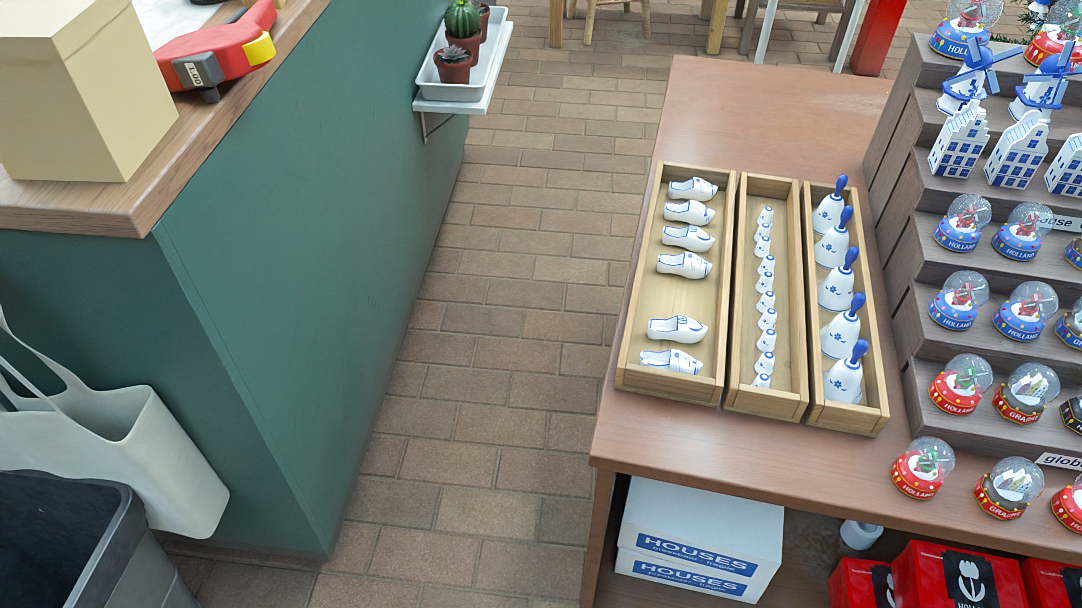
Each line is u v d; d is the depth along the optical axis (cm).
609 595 112.7
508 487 142.0
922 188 79.3
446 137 190.5
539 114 244.2
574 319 175.0
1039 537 63.7
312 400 111.0
